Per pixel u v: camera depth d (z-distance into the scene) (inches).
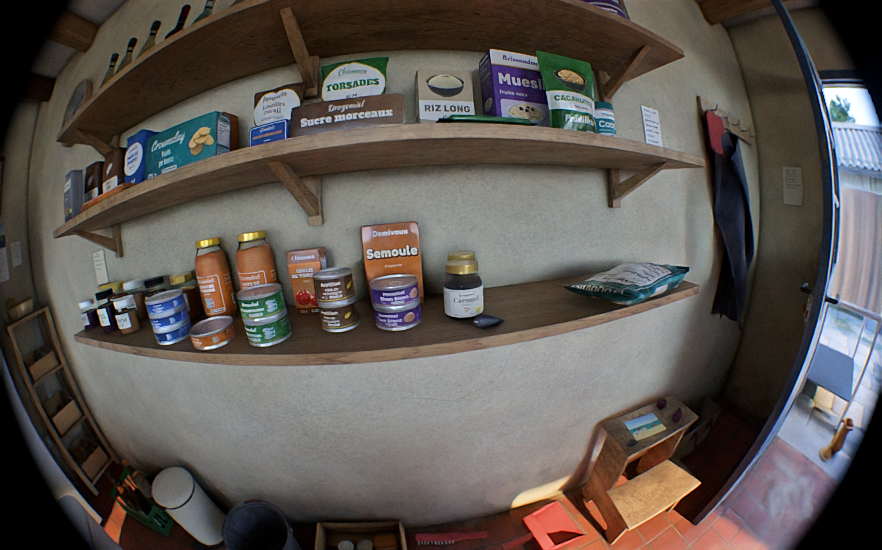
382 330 17.52
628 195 26.32
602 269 27.35
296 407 24.86
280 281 22.39
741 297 27.13
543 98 19.27
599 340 29.19
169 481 17.96
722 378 41.47
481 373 27.22
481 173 23.47
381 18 14.98
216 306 18.02
